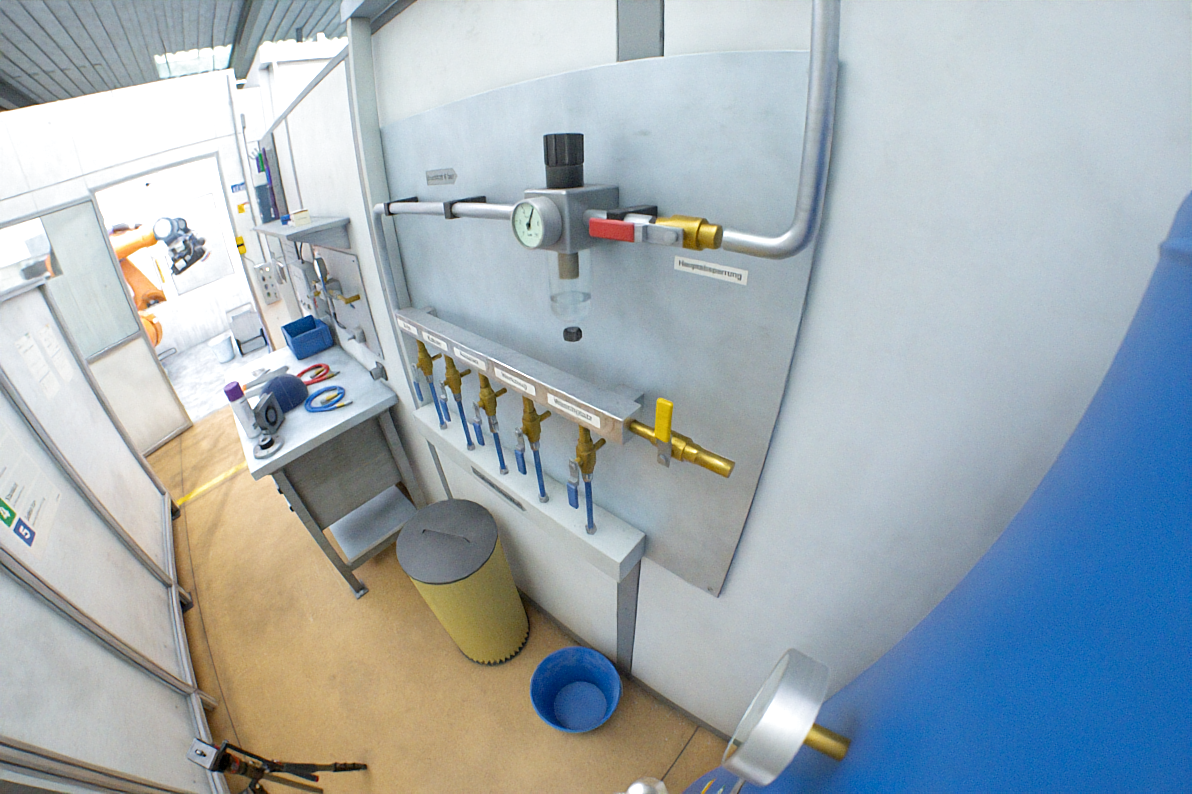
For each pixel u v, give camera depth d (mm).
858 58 251
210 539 1628
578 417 565
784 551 553
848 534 469
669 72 348
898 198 289
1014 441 292
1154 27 92
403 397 1376
